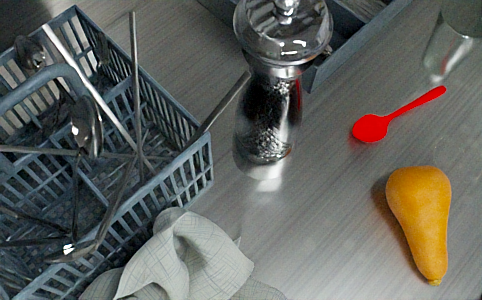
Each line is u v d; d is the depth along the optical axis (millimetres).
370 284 457
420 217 439
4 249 425
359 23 555
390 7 564
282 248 473
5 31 485
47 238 430
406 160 521
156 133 526
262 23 303
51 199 487
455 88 568
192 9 618
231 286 420
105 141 525
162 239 379
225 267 412
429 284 458
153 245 378
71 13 458
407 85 568
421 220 439
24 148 359
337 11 572
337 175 511
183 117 411
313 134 534
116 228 479
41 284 341
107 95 423
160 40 593
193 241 414
